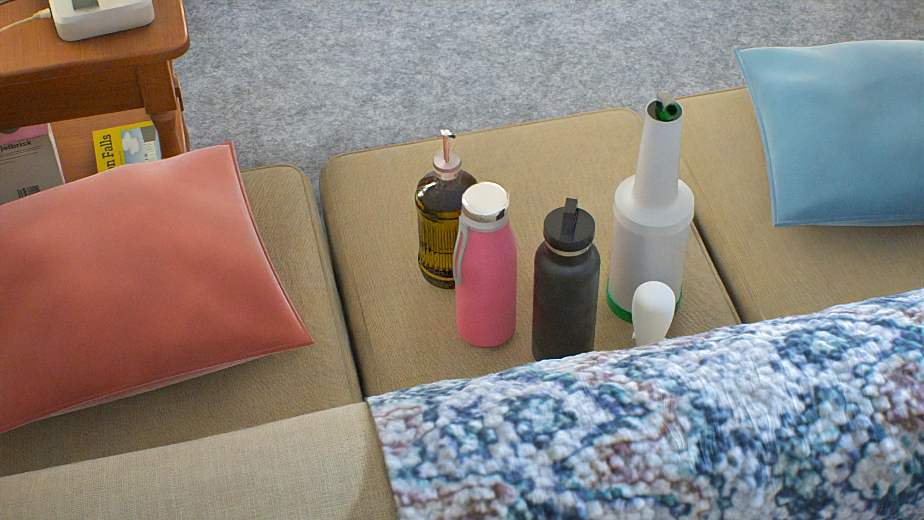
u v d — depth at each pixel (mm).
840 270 1804
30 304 1650
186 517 1148
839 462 1195
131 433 1654
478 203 1582
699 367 1231
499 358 1717
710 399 1204
